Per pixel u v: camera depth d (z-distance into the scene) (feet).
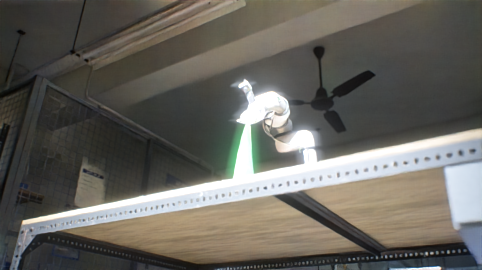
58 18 12.039
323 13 9.591
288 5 10.020
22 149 8.223
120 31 8.698
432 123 17.409
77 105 13.620
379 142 18.511
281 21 9.940
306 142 5.836
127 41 8.899
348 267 40.577
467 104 15.976
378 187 3.207
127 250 5.672
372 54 13.292
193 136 18.925
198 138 19.105
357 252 5.543
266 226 4.376
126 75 12.517
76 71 14.189
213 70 11.707
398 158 2.601
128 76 12.442
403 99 15.726
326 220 3.995
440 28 12.138
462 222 2.299
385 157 2.648
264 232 4.623
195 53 11.190
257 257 6.046
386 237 4.744
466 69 13.934
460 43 12.730
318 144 17.744
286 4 10.069
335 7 9.412
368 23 12.000
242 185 3.155
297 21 9.847
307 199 3.465
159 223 4.339
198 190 3.366
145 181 10.969
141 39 8.719
